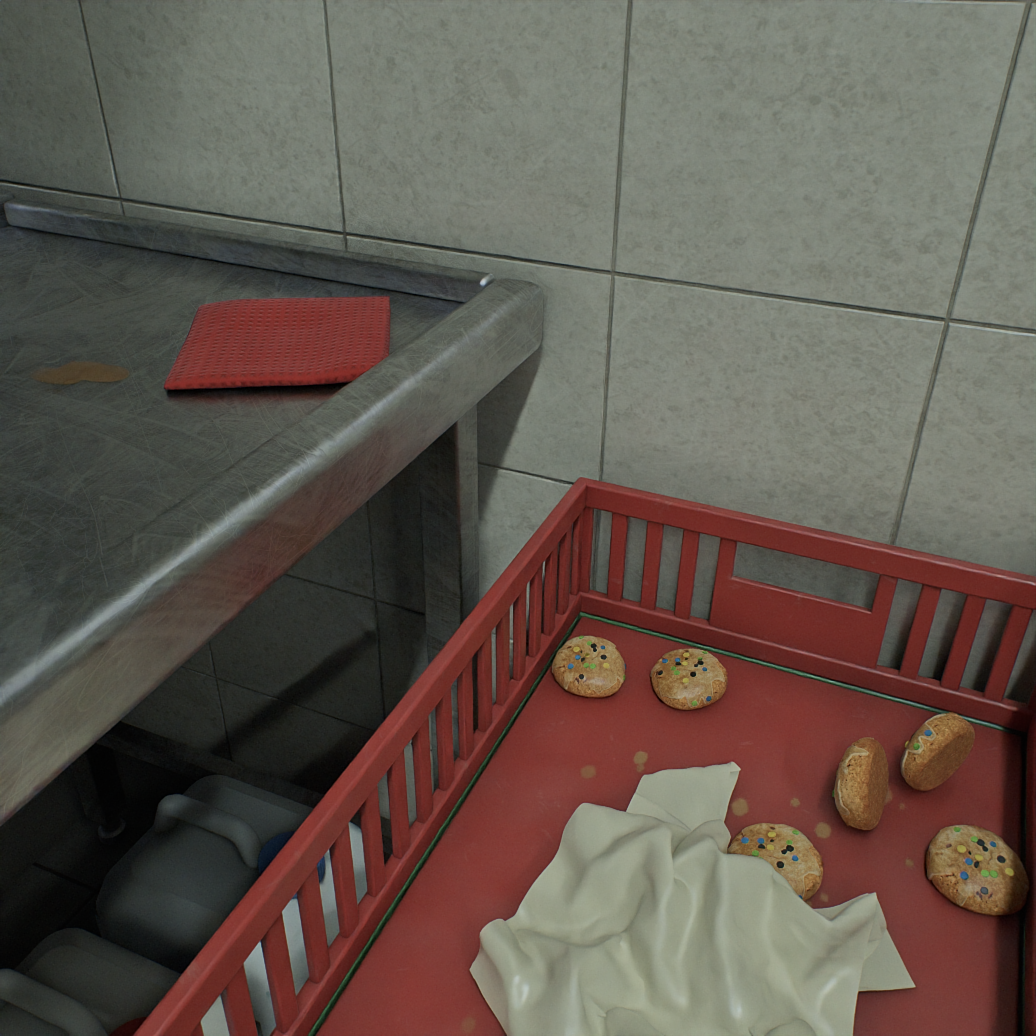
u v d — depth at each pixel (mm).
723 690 830
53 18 907
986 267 693
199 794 1087
